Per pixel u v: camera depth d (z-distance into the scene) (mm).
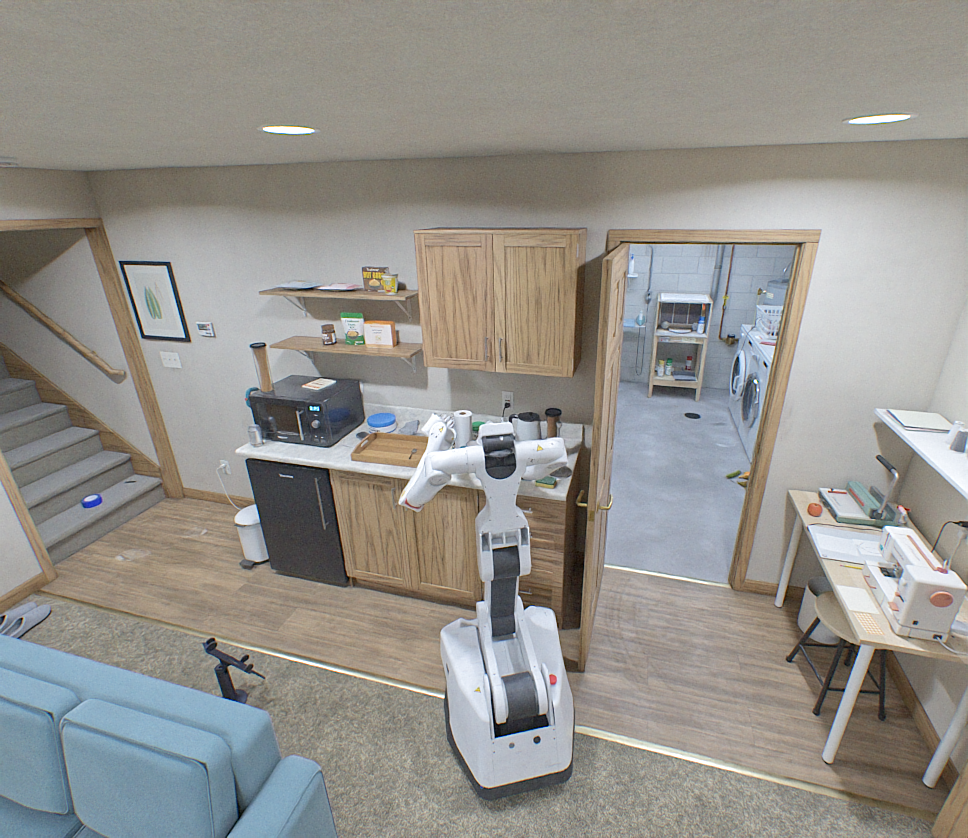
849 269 2218
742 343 5165
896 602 1761
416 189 2595
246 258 3025
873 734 2160
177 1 590
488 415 2978
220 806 1342
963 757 1910
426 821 1872
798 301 2307
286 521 2927
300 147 2020
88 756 1363
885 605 1830
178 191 2976
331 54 800
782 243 2281
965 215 2040
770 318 4602
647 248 5834
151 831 1360
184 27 674
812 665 2322
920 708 2184
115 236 3224
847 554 2142
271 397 2779
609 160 2309
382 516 2735
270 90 1039
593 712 2266
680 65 887
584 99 1164
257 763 1435
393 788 1979
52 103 1141
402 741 2153
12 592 2913
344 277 2897
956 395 2149
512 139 1851
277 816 1379
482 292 2394
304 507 2844
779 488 2679
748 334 4913
